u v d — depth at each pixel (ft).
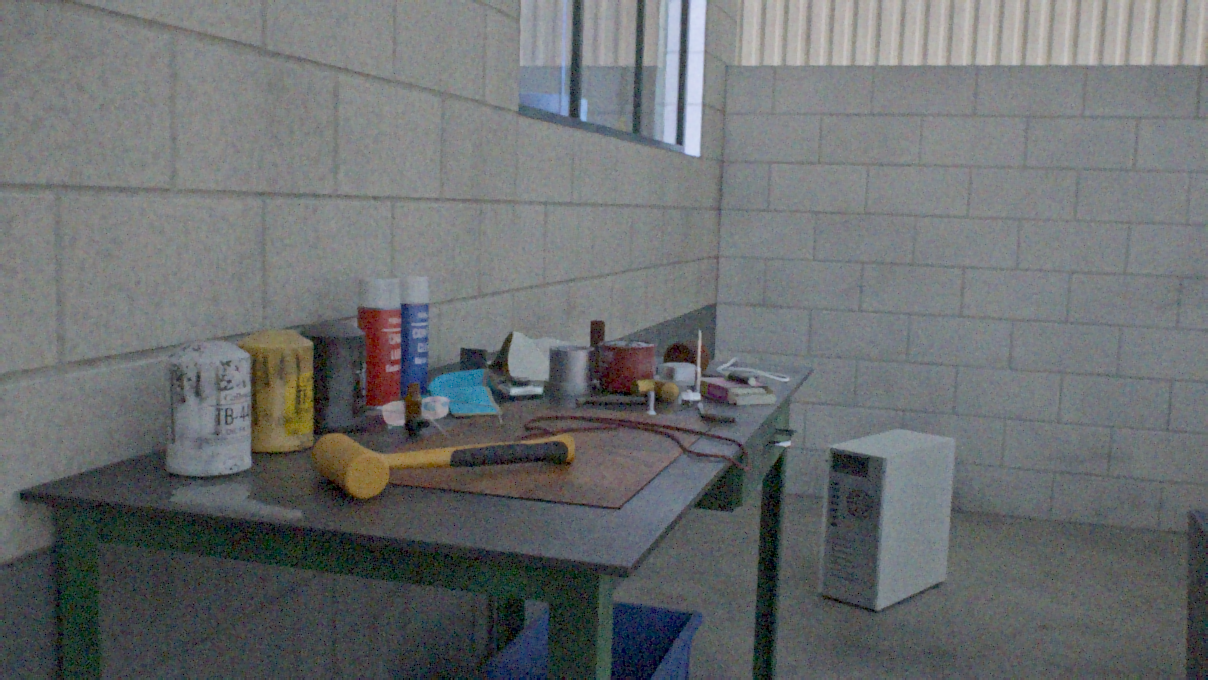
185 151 4.831
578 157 9.871
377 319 5.741
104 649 4.547
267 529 3.765
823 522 11.795
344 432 5.225
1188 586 7.753
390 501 4.061
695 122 14.680
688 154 13.977
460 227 7.596
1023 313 15.031
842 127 15.439
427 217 7.108
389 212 6.619
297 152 5.656
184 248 4.863
